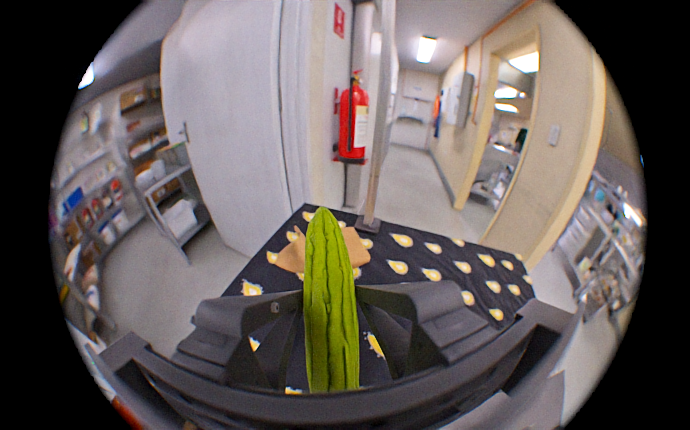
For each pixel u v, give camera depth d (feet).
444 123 9.069
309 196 2.309
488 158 6.341
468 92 4.665
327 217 0.478
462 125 5.651
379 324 0.257
